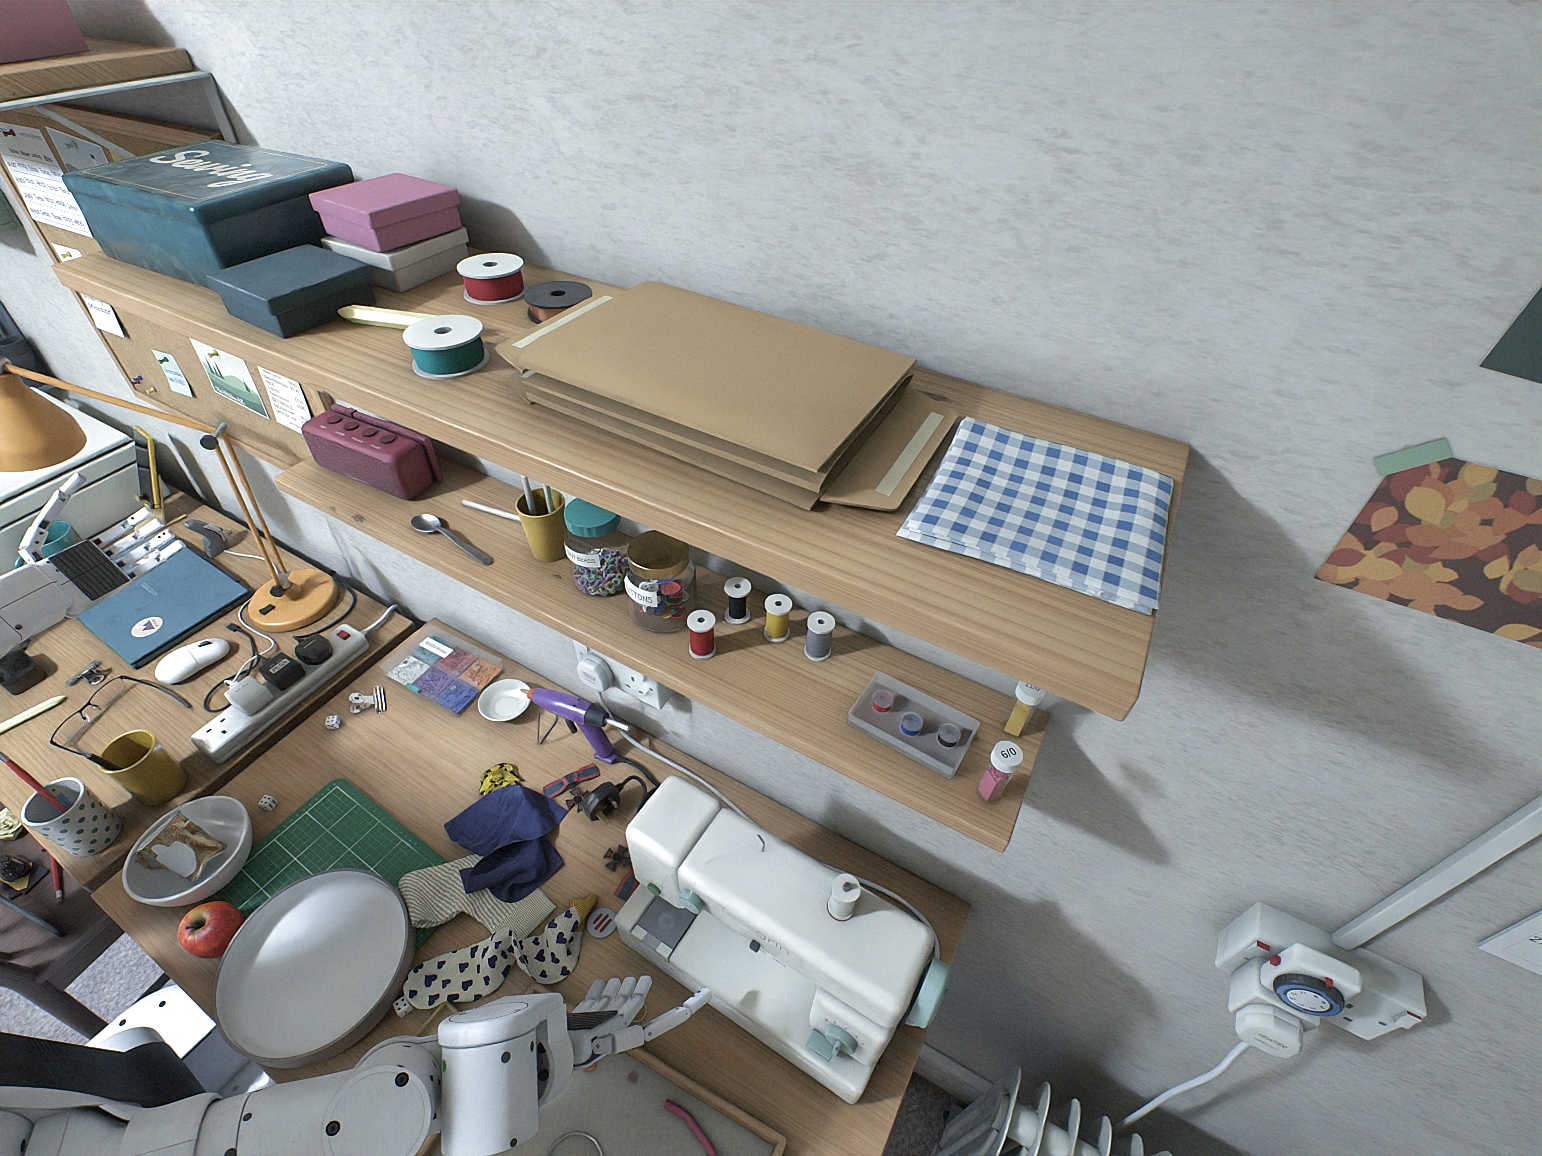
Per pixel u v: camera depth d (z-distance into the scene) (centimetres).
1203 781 62.2
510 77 55.1
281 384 102.5
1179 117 36.5
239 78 70.7
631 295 50.3
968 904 94.2
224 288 53.2
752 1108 77.1
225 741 105.1
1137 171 38.9
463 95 58.4
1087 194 40.7
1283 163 35.5
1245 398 42.8
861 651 71.3
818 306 53.8
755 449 38.6
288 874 93.8
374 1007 79.5
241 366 106.2
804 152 47.4
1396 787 52.9
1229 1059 69.1
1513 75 29.6
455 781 105.3
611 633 72.1
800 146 47.3
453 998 83.1
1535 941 53.8
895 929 67.7
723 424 39.7
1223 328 41.2
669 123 50.9
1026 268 44.8
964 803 59.3
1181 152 37.4
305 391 100.6
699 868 71.6
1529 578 40.4
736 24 44.7
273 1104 52.0
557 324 49.9
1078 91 38.0
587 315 47.5
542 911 91.6
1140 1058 96.8
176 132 78.8
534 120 56.4
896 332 51.8
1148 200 39.4
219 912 84.6
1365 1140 81.9
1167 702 59.1
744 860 72.3
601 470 41.6
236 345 53.6
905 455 42.3
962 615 33.8
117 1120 51.4
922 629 34.7
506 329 55.1
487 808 101.8
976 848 86.1
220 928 83.6
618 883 95.0
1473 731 47.4
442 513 85.4
